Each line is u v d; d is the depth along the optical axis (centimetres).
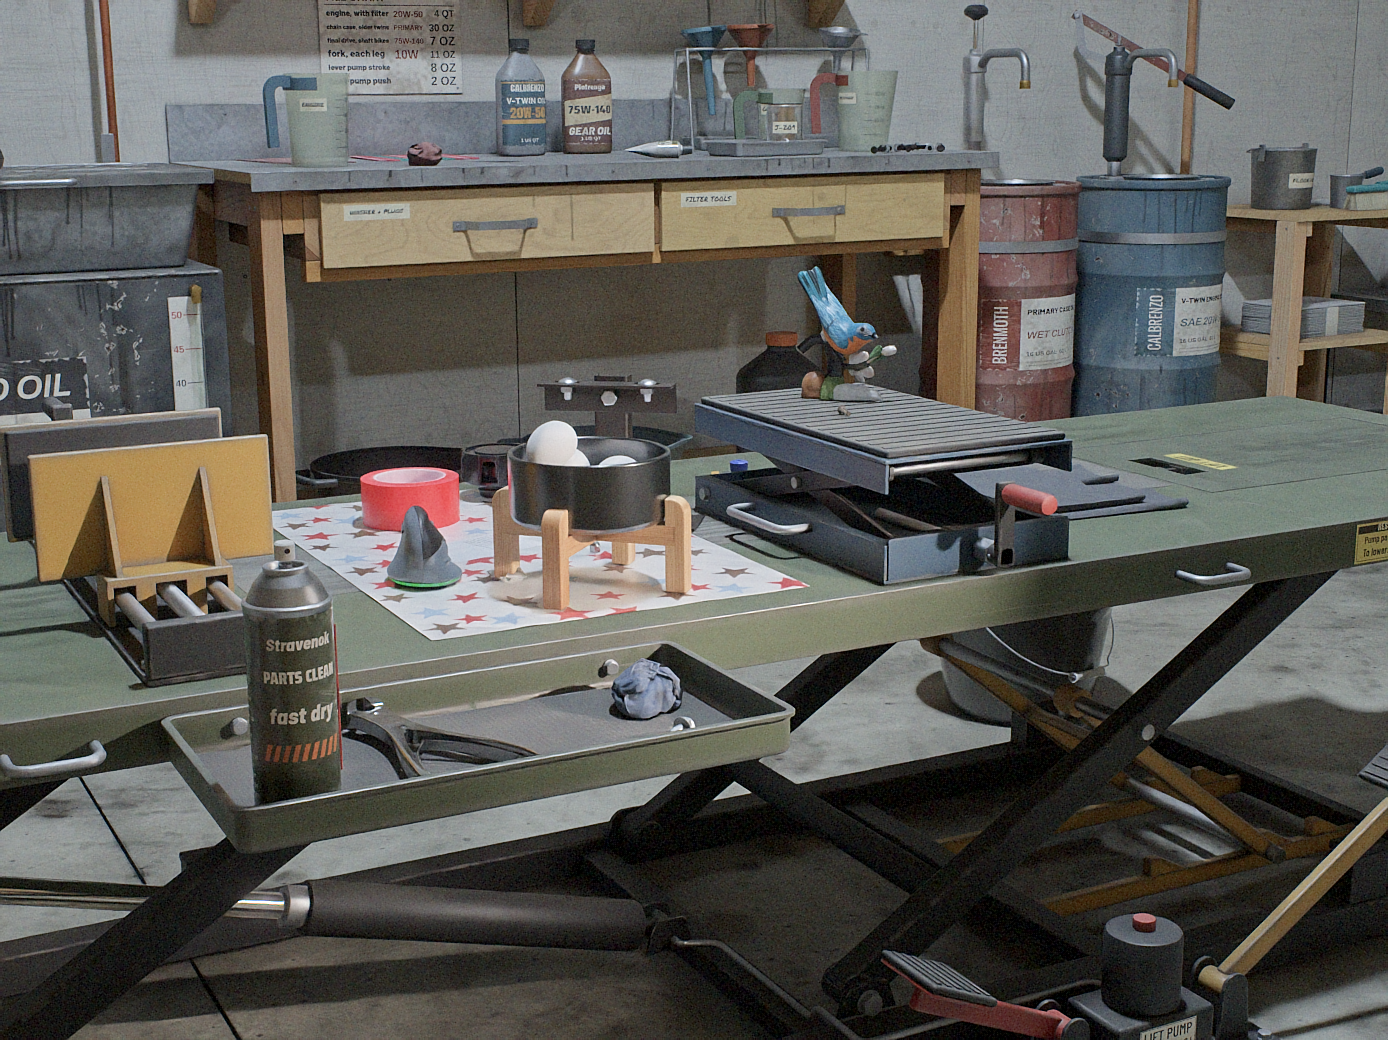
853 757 298.9
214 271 322.7
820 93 437.3
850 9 436.7
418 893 207.2
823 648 184.3
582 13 406.9
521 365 416.2
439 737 155.6
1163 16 478.2
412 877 240.3
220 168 339.4
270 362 332.0
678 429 437.4
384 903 204.3
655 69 417.2
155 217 320.0
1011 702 258.9
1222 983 204.8
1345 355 530.1
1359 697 325.9
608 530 180.4
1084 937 226.2
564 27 405.6
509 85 380.9
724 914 242.6
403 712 164.4
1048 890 249.0
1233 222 486.1
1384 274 530.9
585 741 158.5
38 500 172.6
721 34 407.2
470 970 227.8
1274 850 246.3
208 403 326.9
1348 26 507.2
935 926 208.4
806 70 434.5
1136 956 196.5
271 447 336.3
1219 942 219.6
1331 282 522.4
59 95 361.5
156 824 274.0
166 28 368.1
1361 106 514.7
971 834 257.5
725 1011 217.2
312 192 329.6
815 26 429.5
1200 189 438.7
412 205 336.6
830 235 377.4
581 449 193.8
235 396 388.4
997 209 418.6
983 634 307.6
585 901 217.7
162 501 177.8
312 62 382.3
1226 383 511.9
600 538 186.9
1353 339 478.8
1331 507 221.4
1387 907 231.5
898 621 187.8
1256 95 497.2
